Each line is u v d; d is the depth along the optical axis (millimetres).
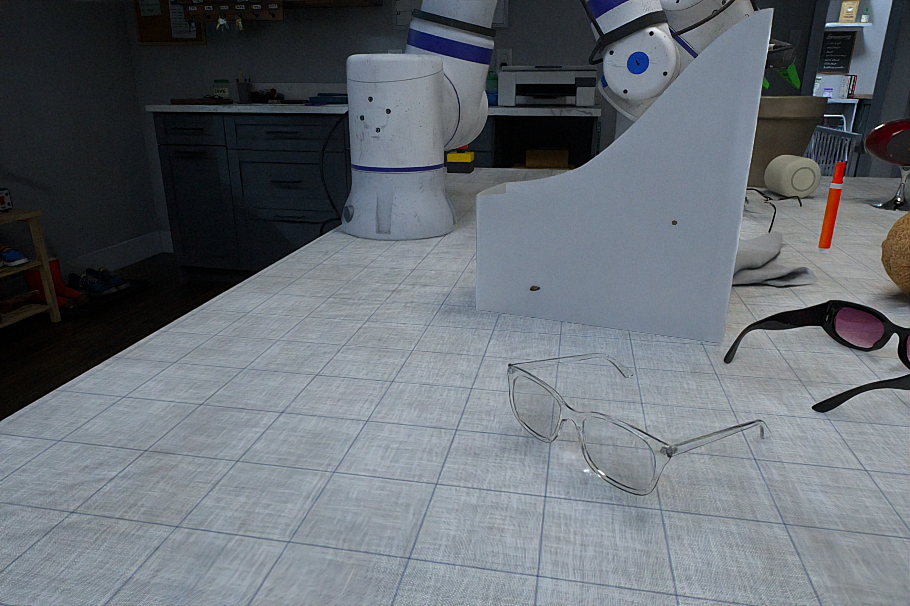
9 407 2108
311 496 394
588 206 626
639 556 344
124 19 3608
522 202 652
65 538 357
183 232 3304
